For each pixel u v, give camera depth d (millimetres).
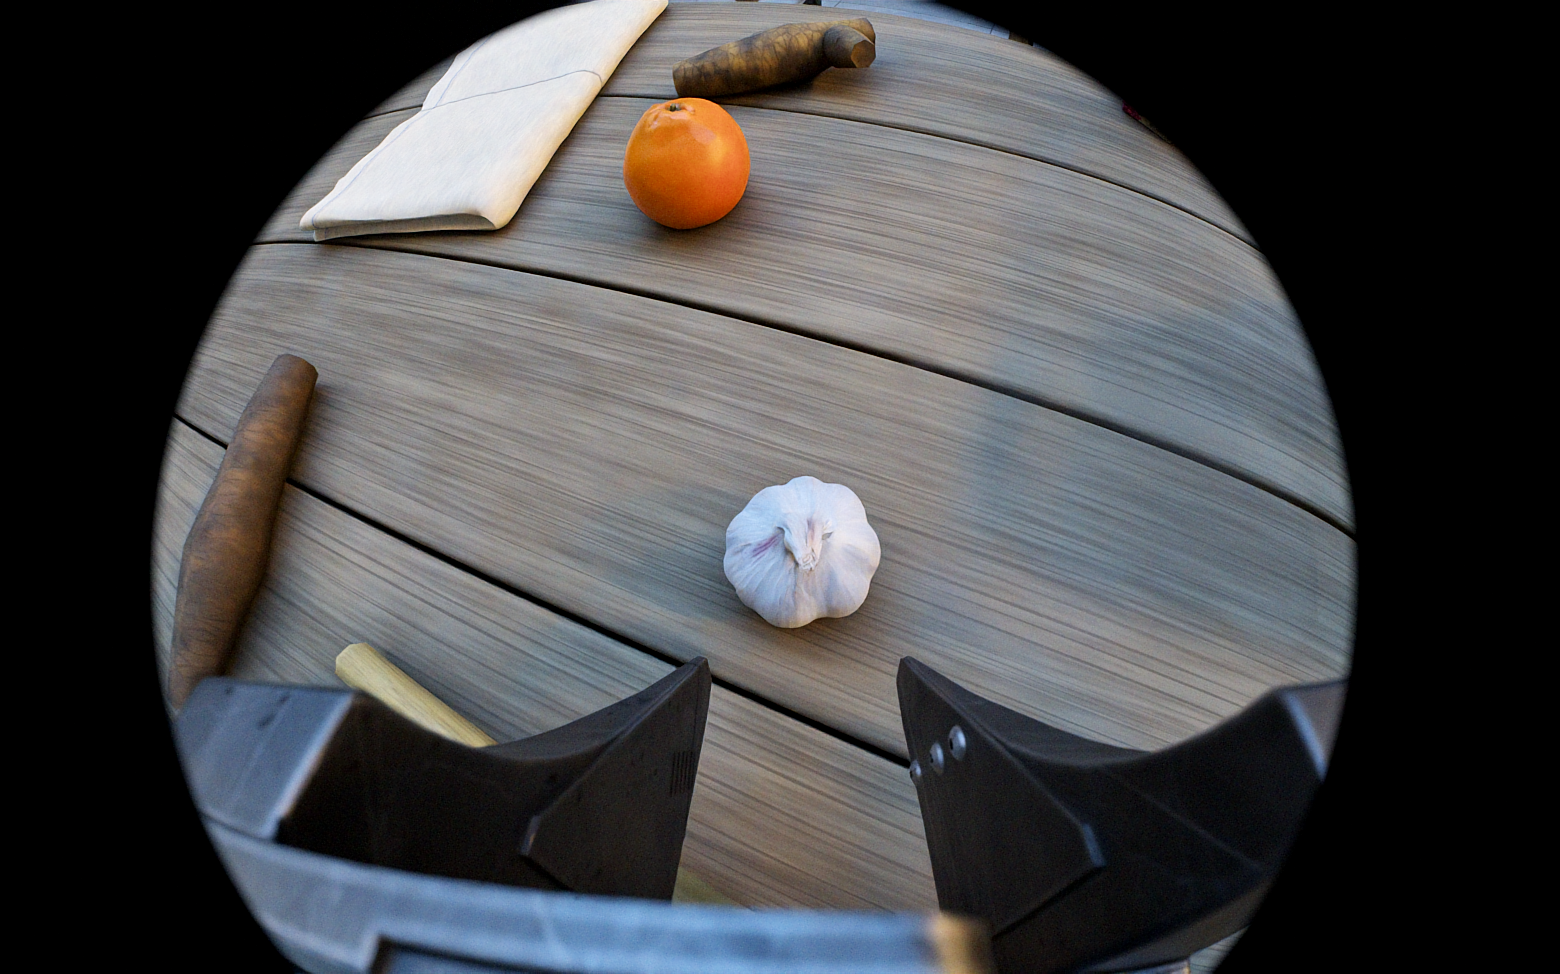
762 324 230
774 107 269
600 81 285
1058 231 221
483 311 251
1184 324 201
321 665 210
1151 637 172
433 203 254
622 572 203
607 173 267
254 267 308
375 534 223
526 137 258
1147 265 210
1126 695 168
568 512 213
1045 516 188
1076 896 53
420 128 294
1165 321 202
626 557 204
